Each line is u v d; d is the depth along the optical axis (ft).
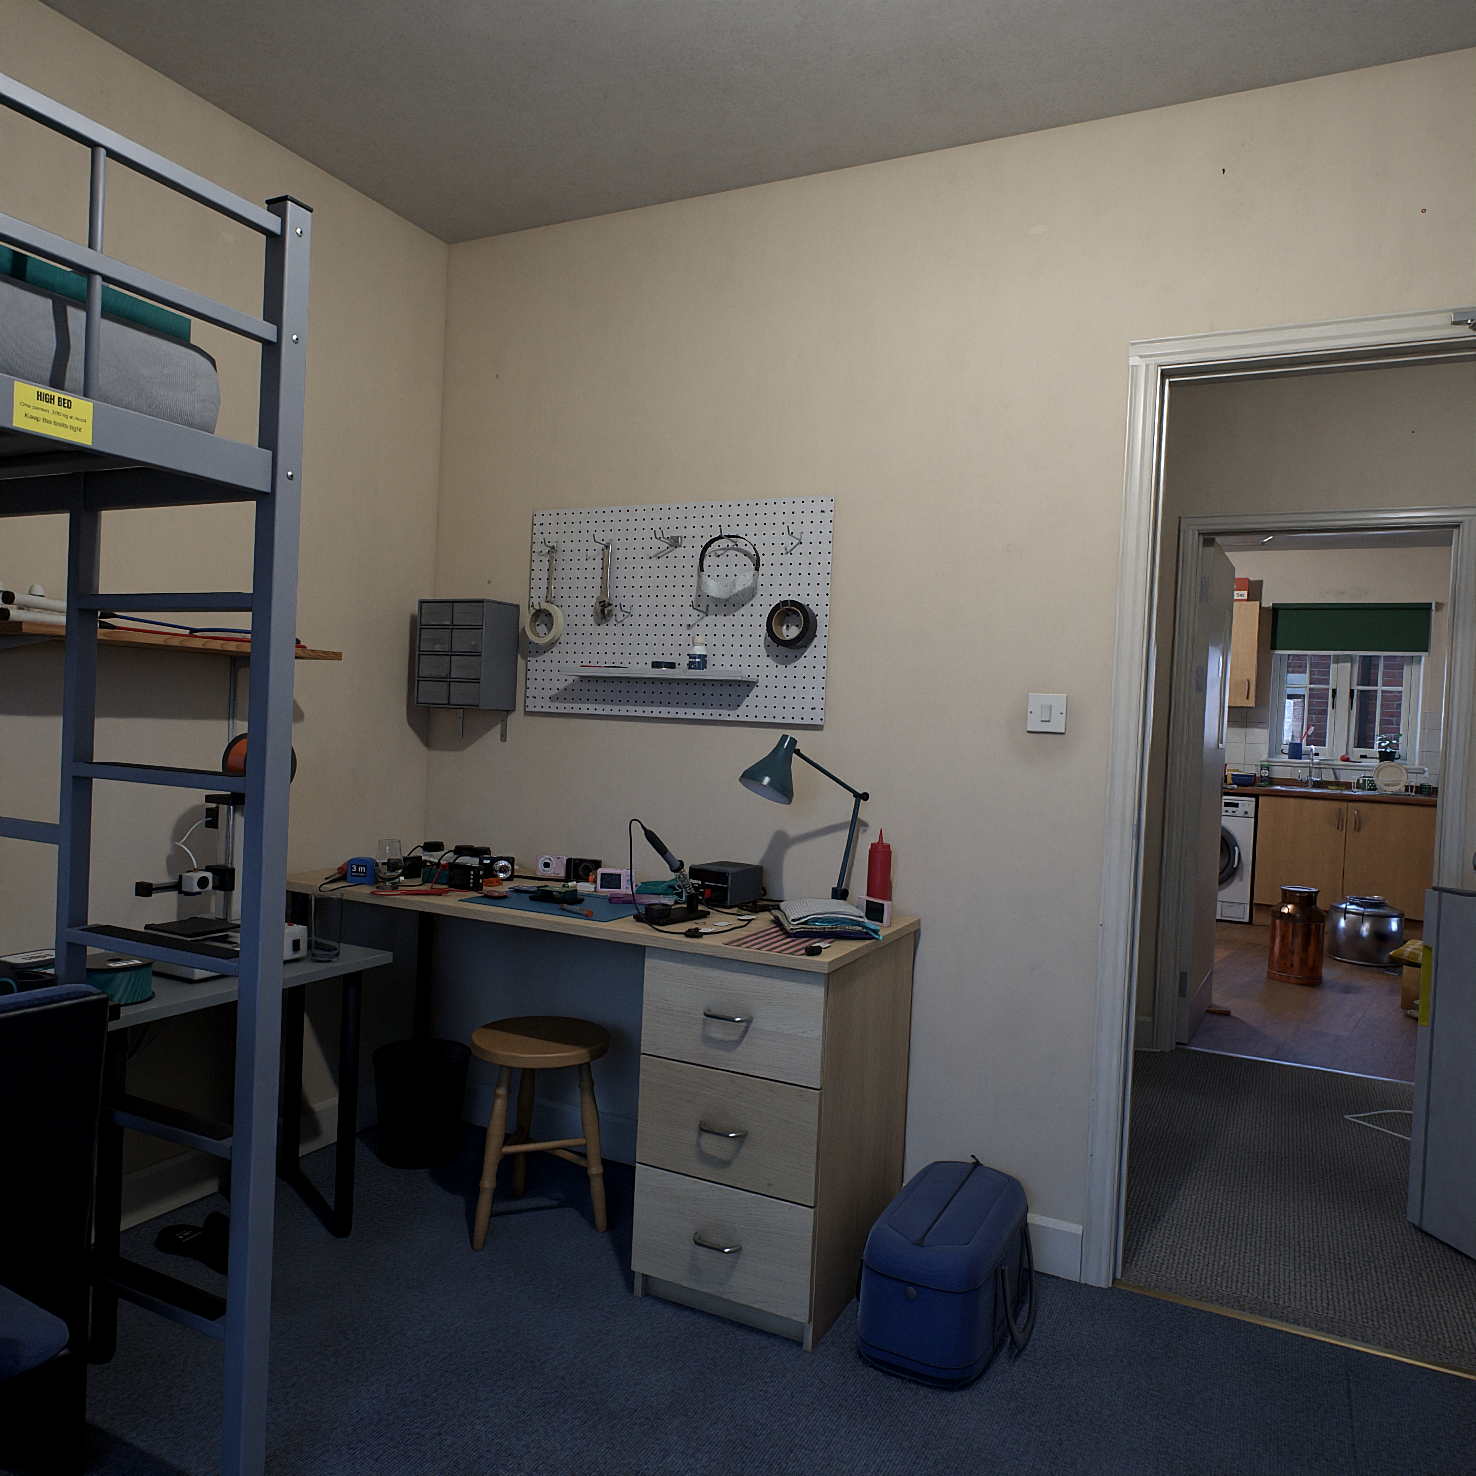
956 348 8.410
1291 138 7.396
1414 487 12.760
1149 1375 6.823
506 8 7.000
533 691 10.081
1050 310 8.099
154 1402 6.122
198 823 7.883
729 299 9.275
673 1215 7.278
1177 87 7.515
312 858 9.520
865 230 8.739
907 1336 6.614
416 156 8.944
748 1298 7.032
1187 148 7.685
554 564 9.980
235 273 8.548
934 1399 6.478
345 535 9.667
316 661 9.450
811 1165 6.841
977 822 8.332
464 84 7.877
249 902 5.137
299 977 7.414
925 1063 8.508
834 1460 5.901
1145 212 7.807
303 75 7.857
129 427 4.445
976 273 8.343
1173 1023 14.016
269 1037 5.179
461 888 8.747
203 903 8.576
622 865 9.736
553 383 10.077
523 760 10.219
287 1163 8.990
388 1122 10.364
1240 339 7.490
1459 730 12.518
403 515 10.281
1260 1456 6.097
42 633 6.532
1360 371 13.004
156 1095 8.297
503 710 10.245
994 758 8.275
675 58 7.449
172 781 5.378
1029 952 8.157
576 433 9.963
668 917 7.710
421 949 10.300
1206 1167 10.191
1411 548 24.173
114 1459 5.654
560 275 10.044
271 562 5.077
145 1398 6.153
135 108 7.761
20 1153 3.813
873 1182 7.839
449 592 10.615
